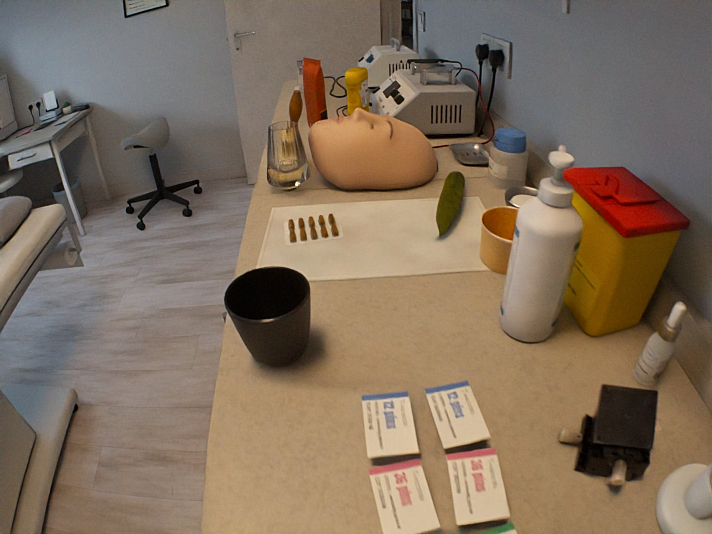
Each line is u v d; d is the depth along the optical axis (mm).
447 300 520
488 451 325
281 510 308
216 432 372
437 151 908
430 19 1369
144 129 2440
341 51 2463
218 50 2481
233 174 2991
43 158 2099
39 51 2164
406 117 930
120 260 2216
